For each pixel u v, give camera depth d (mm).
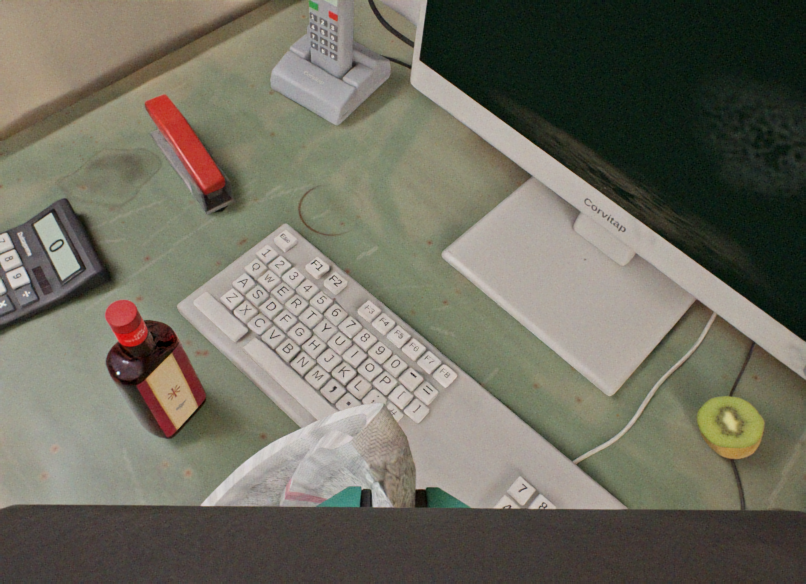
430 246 700
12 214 671
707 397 642
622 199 580
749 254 521
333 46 734
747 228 508
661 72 480
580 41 512
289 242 660
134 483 552
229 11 872
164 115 684
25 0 669
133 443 569
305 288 635
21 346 603
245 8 889
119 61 798
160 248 668
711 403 611
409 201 727
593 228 688
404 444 119
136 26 784
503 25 556
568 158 596
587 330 652
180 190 706
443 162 760
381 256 688
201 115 761
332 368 599
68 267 623
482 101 629
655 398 636
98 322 621
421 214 720
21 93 732
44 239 639
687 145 501
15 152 710
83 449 562
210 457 569
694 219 538
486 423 591
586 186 603
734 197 500
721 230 526
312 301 629
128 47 794
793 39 405
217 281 638
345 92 755
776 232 493
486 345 647
